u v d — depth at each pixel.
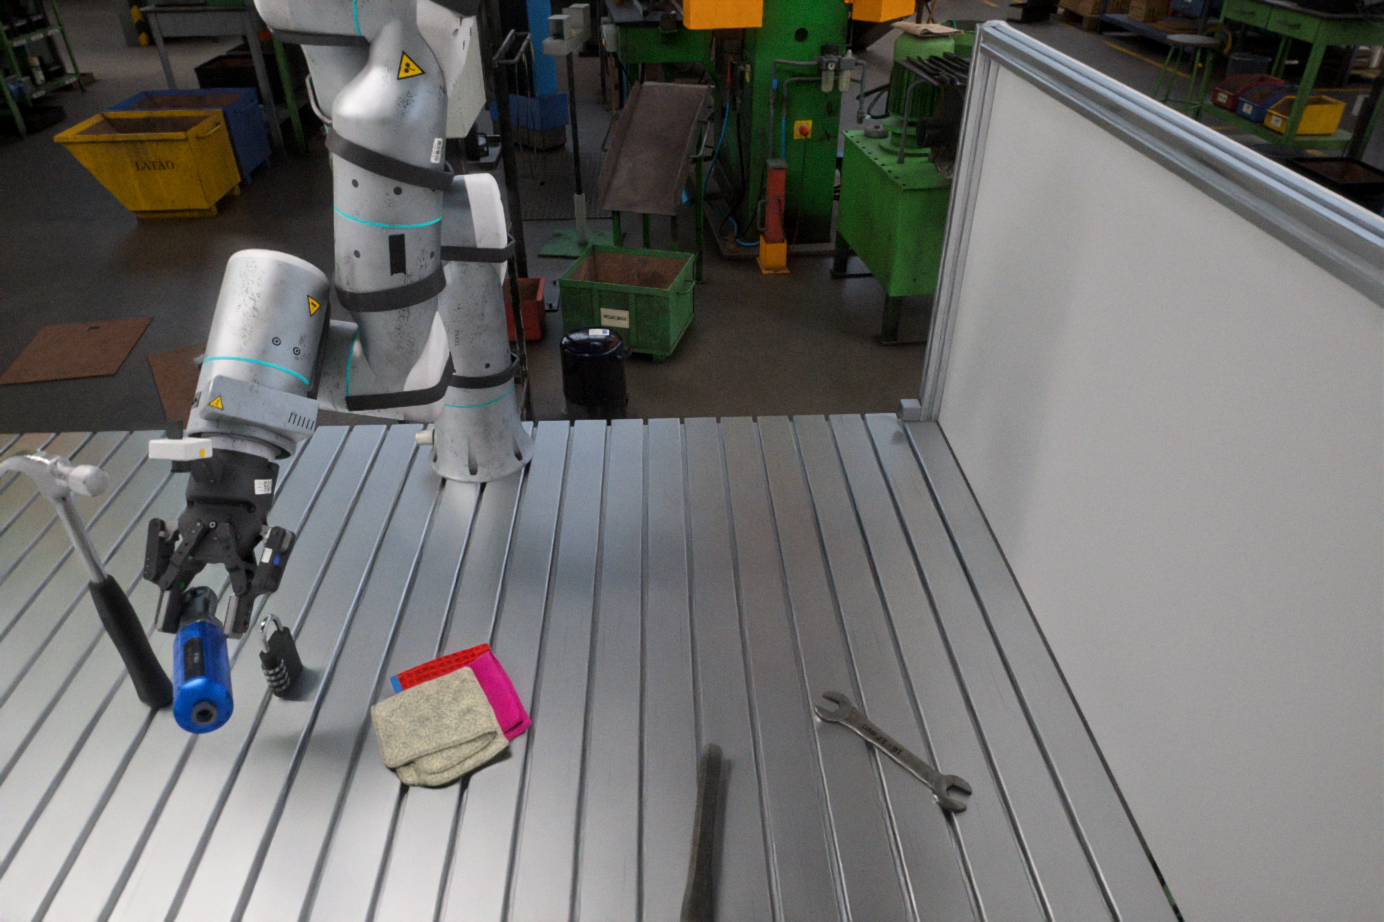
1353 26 4.854
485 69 3.515
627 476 1.354
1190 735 0.776
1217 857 0.740
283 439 0.861
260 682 1.022
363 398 0.971
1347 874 0.594
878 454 1.410
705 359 3.432
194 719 0.698
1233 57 6.940
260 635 0.962
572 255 4.271
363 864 0.839
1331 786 0.608
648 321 3.324
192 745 0.962
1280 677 0.659
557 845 0.855
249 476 0.840
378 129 0.821
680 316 3.464
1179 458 0.785
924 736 0.973
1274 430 0.660
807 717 0.995
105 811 0.884
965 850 0.849
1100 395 0.926
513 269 2.719
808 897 0.811
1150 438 0.831
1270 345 0.662
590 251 3.580
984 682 1.019
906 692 1.008
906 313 3.762
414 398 0.975
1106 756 0.929
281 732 0.964
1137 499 0.857
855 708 0.983
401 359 0.953
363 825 0.872
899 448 1.414
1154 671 0.833
